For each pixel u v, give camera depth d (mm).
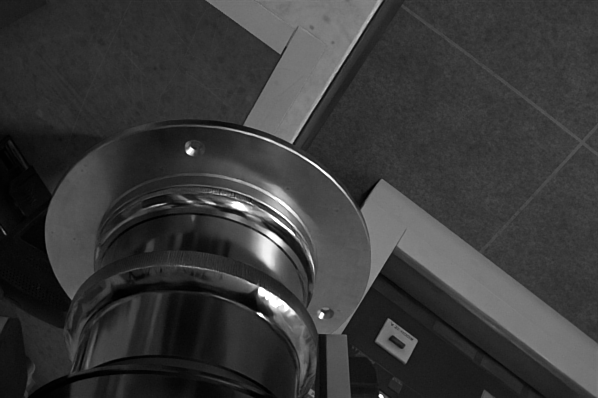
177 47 408
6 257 375
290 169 250
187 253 225
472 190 1394
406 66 1327
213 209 246
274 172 251
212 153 247
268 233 250
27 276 371
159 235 239
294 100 395
